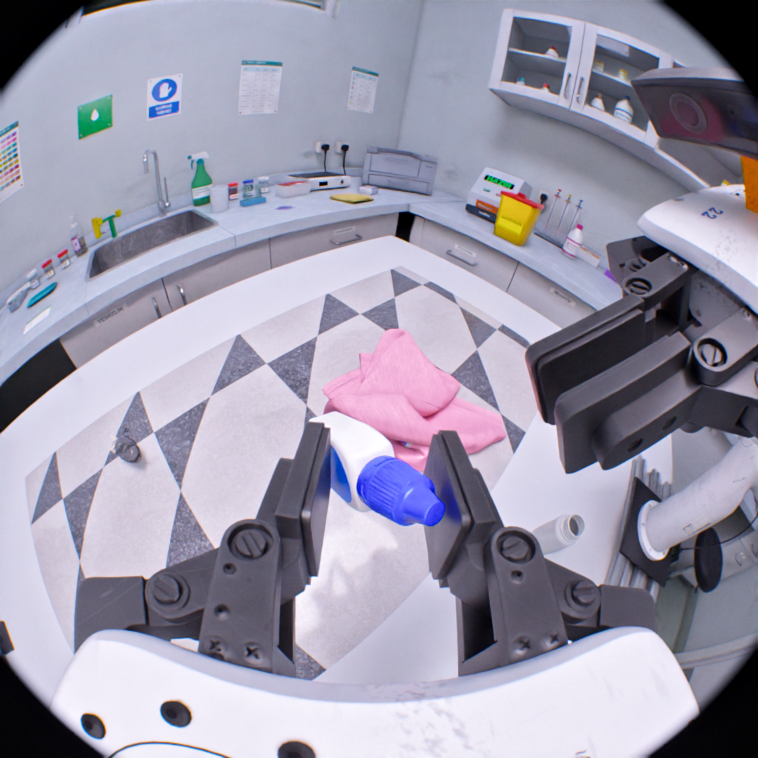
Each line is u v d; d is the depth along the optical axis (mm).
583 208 1017
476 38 699
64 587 131
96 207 579
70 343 419
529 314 769
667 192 610
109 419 352
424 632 238
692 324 58
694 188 435
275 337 550
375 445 86
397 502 66
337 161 1343
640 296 53
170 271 562
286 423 422
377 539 321
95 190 530
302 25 540
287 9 420
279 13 424
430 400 445
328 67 827
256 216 772
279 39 559
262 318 588
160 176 732
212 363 480
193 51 386
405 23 741
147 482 305
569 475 410
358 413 357
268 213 798
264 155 1028
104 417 351
